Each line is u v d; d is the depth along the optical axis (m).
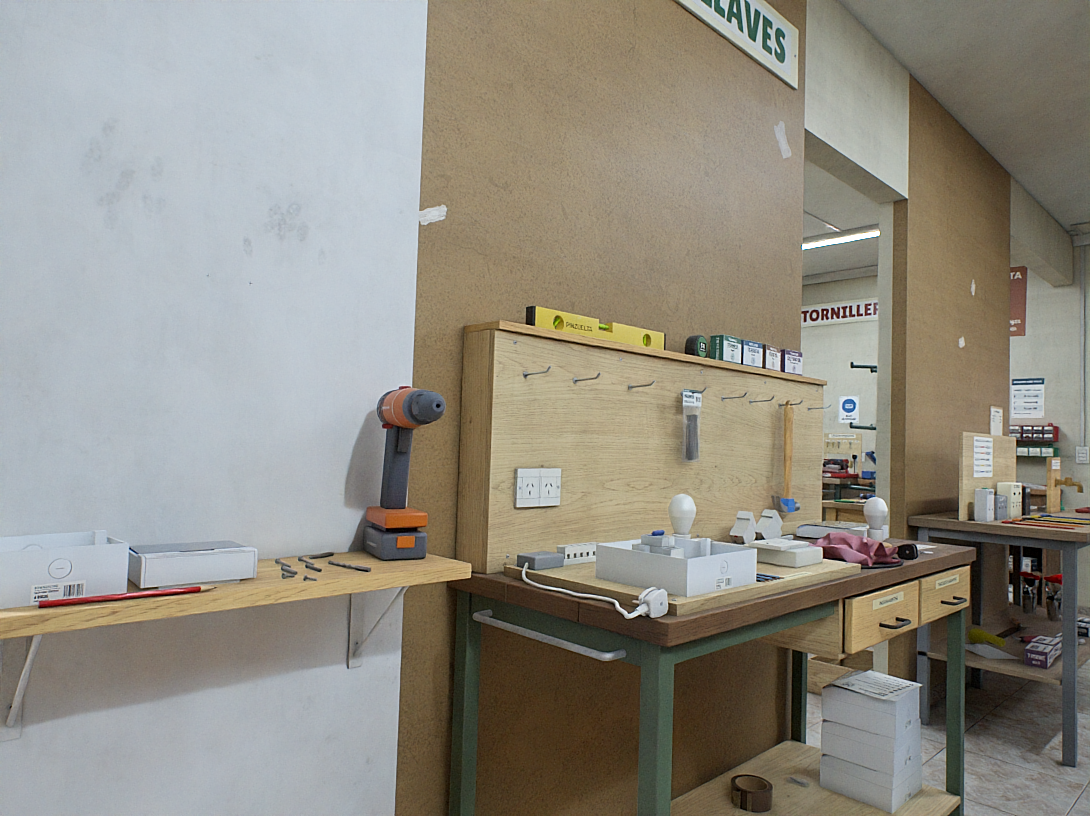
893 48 2.931
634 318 1.809
